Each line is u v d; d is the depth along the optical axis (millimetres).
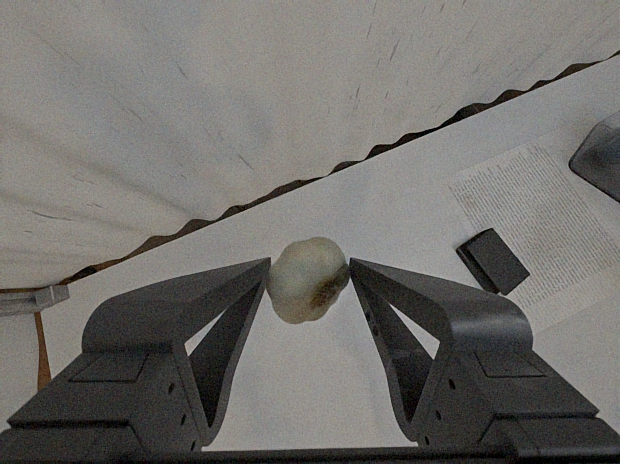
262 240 412
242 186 362
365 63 237
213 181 320
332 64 207
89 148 188
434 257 401
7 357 340
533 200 420
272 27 168
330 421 350
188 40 155
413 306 61
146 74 160
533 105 464
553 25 321
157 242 682
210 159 269
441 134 453
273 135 286
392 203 423
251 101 225
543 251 400
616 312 377
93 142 186
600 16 337
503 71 394
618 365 360
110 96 167
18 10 113
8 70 130
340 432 347
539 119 457
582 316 377
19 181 196
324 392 358
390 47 223
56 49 132
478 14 244
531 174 431
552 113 459
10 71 130
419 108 379
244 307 92
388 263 400
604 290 385
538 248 401
